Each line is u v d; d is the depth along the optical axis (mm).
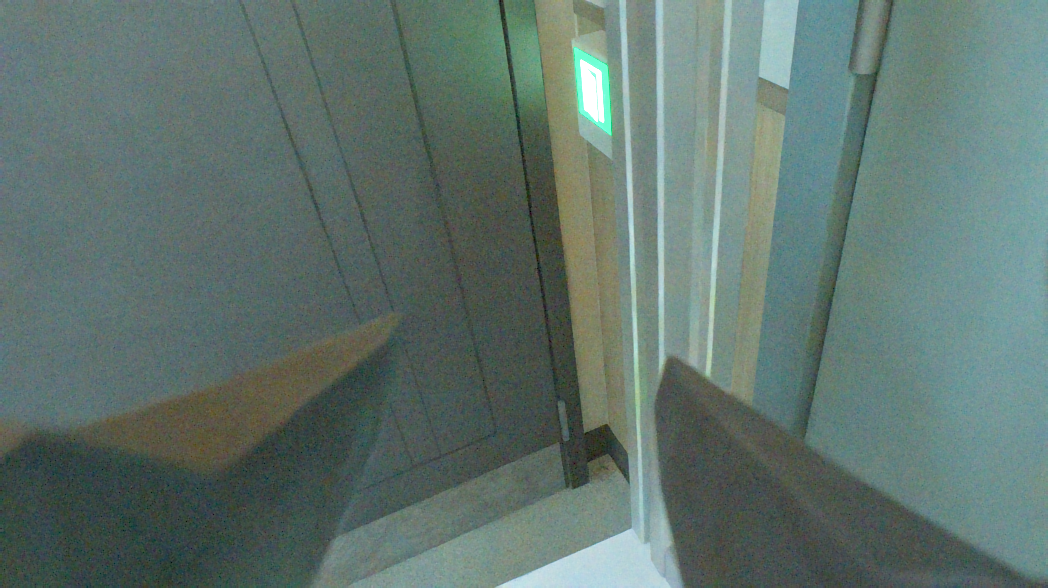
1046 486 419
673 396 103
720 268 277
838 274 535
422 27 770
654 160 239
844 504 68
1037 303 384
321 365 81
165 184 752
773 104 573
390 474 1148
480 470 1236
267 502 66
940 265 439
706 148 251
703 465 90
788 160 521
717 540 84
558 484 1353
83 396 850
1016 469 437
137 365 856
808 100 479
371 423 96
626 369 345
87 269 768
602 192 996
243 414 65
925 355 477
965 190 403
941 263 438
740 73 227
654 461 350
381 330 98
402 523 1228
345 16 732
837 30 433
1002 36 351
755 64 227
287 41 722
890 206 461
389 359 100
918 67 404
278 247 846
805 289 556
